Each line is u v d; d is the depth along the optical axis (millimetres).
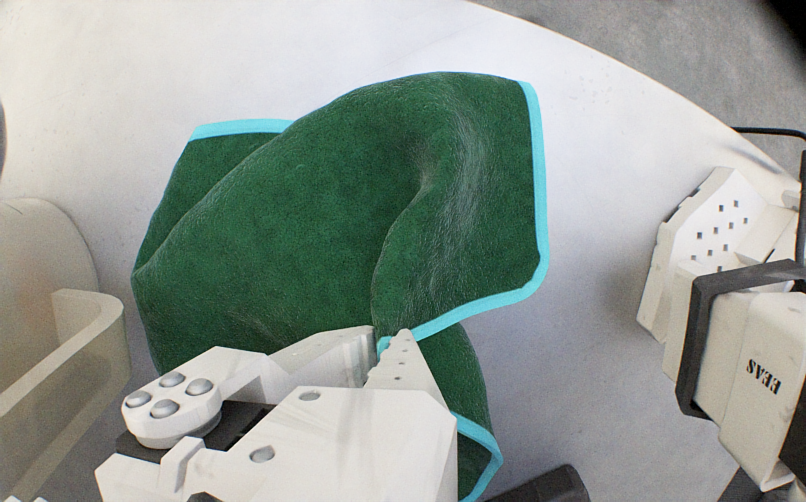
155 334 182
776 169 158
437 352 164
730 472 225
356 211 166
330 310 167
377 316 144
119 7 146
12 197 178
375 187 165
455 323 170
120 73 158
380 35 154
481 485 217
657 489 229
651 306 178
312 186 159
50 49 151
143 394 86
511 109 156
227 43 155
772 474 94
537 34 150
